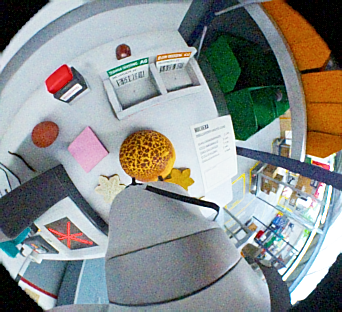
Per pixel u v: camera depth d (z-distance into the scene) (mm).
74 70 99
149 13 87
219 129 261
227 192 334
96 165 205
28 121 116
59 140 165
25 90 73
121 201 64
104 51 141
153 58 139
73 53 105
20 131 108
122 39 141
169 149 181
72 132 173
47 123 118
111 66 118
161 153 170
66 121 162
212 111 245
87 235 194
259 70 246
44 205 90
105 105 182
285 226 3428
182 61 166
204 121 246
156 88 186
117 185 220
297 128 102
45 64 72
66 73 82
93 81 158
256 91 324
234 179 1612
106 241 213
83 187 206
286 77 77
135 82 180
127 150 163
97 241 206
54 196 121
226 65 246
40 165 156
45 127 114
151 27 133
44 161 159
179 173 247
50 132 125
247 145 1523
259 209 2488
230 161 299
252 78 301
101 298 436
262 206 2522
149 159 163
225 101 356
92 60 140
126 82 170
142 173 170
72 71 96
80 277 507
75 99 150
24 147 124
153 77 168
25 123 113
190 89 186
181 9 84
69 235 178
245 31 151
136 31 134
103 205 230
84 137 176
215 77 321
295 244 1970
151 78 180
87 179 206
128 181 233
